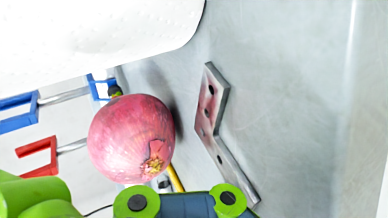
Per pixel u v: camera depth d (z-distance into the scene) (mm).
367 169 87
